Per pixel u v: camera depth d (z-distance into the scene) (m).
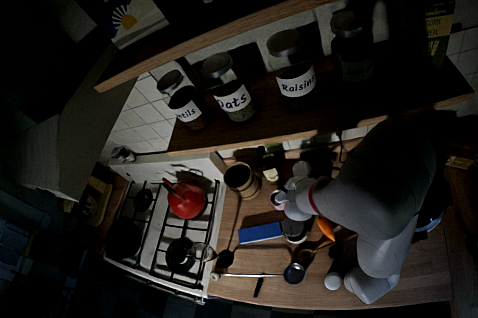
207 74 0.451
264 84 0.562
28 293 1.635
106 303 1.737
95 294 1.882
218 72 0.436
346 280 0.398
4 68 0.486
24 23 0.547
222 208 0.951
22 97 0.520
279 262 0.631
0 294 1.333
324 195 0.193
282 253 0.648
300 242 0.592
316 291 0.481
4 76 0.484
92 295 1.889
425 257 0.297
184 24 0.375
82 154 0.460
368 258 0.188
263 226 0.743
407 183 0.103
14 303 1.431
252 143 0.481
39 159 0.492
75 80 0.562
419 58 0.253
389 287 0.217
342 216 0.162
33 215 2.026
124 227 1.180
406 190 0.102
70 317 1.756
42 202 2.157
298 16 0.430
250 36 0.514
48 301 1.584
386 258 0.162
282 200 0.558
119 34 0.442
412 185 0.101
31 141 0.557
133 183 1.459
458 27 0.229
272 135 0.450
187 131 0.633
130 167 1.261
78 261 1.793
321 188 0.232
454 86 0.200
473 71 0.259
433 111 0.430
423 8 0.188
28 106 0.521
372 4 0.331
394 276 0.210
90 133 0.490
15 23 0.523
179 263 0.885
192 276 0.806
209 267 0.787
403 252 0.148
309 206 0.286
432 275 0.247
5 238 1.774
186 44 0.322
